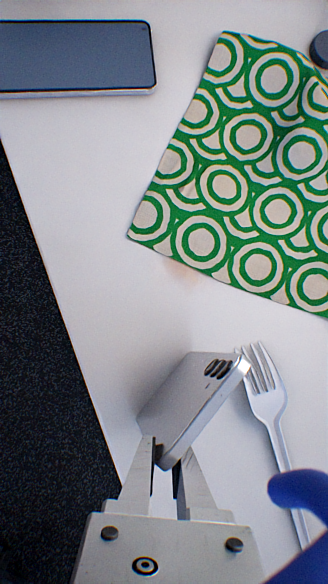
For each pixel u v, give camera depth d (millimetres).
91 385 396
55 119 424
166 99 442
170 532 160
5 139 414
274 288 431
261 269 431
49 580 1048
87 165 422
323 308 432
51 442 1090
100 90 423
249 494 403
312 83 416
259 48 437
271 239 435
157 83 443
